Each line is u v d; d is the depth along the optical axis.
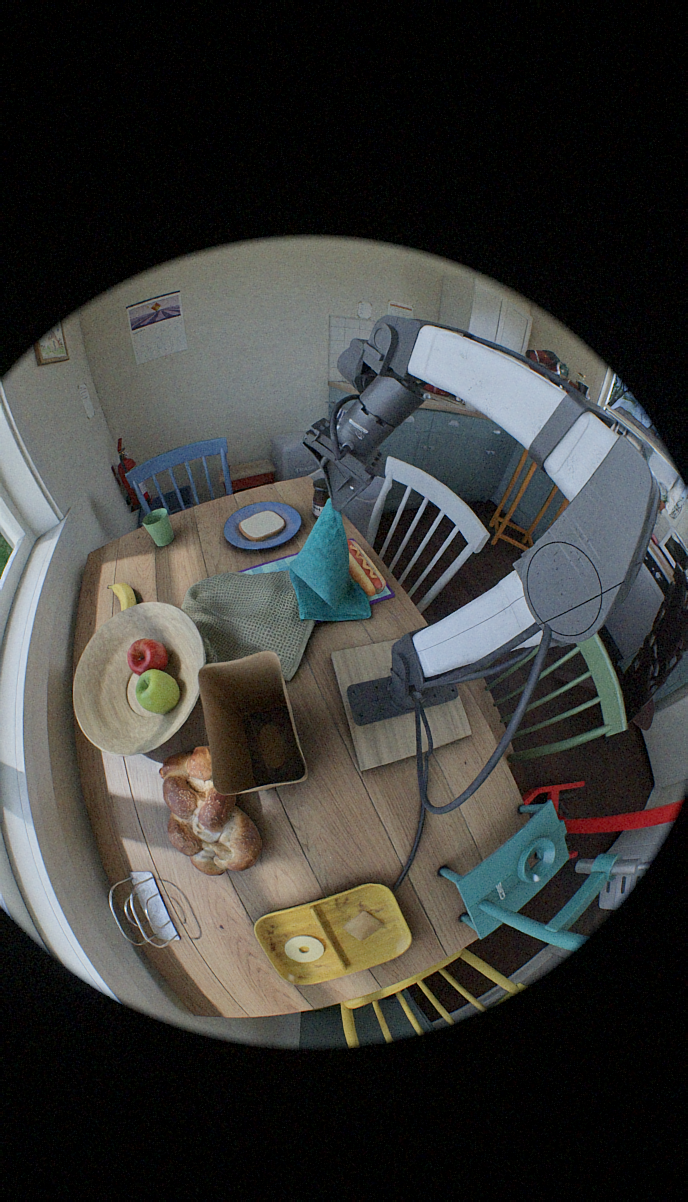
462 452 1.497
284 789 0.405
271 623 0.509
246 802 0.393
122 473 1.099
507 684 1.261
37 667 0.390
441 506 0.683
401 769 0.418
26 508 0.453
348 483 0.326
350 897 0.310
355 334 0.995
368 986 0.203
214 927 0.273
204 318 0.671
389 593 0.586
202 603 0.566
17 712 0.296
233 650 0.516
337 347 1.073
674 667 0.419
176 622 0.479
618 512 0.058
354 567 0.569
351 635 0.540
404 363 0.140
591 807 0.841
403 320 0.106
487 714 0.750
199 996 0.167
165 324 0.606
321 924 0.276
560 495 1.369
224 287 0.509
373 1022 0.242
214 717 0.302
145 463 0.776
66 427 0.543
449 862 0.330
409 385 0.183
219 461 1.582
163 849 0.341
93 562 0.667
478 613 0.212
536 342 0.768
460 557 0.654
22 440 0.298
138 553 0.670
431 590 0.779
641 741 0.949
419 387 0.186
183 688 0.461
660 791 0.600
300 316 0.822
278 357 1.062
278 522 0.681
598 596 0.086
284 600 0.537
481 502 2.114
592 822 0.538
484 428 1.323
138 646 0.434
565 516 0.091
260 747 0.439
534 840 0.261
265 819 0.381
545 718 1.152
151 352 0.731
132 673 0.488
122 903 0.268
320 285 0.616
